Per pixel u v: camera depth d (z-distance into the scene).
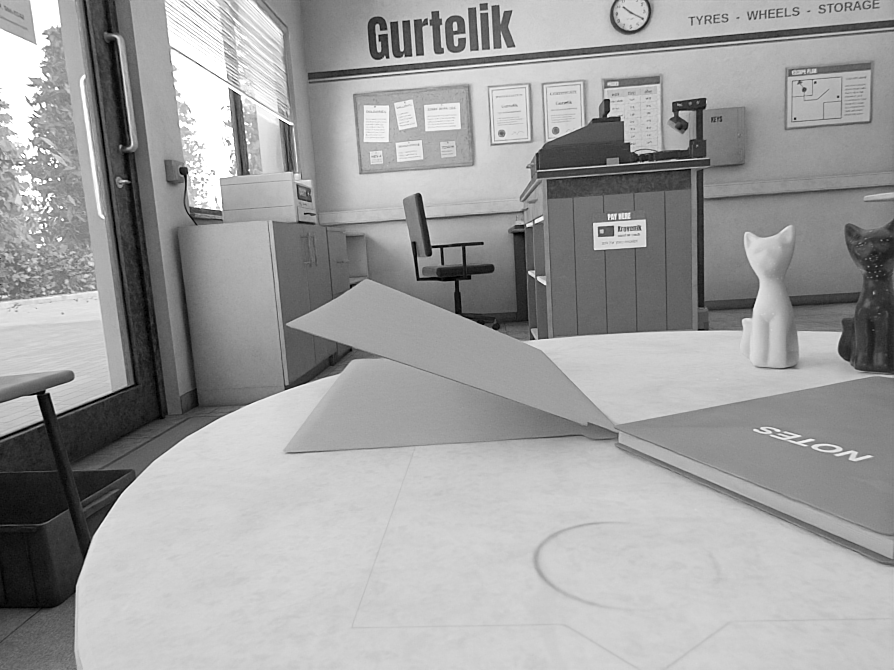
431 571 0.224
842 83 4.701
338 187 5.097
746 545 0.227
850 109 4.722
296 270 2.959
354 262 5.116
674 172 2.512
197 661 0.182
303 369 2.983
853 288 4.916
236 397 2.782
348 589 0.215
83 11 2.315
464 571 0.222
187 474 0.345
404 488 0.303
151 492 0.321
